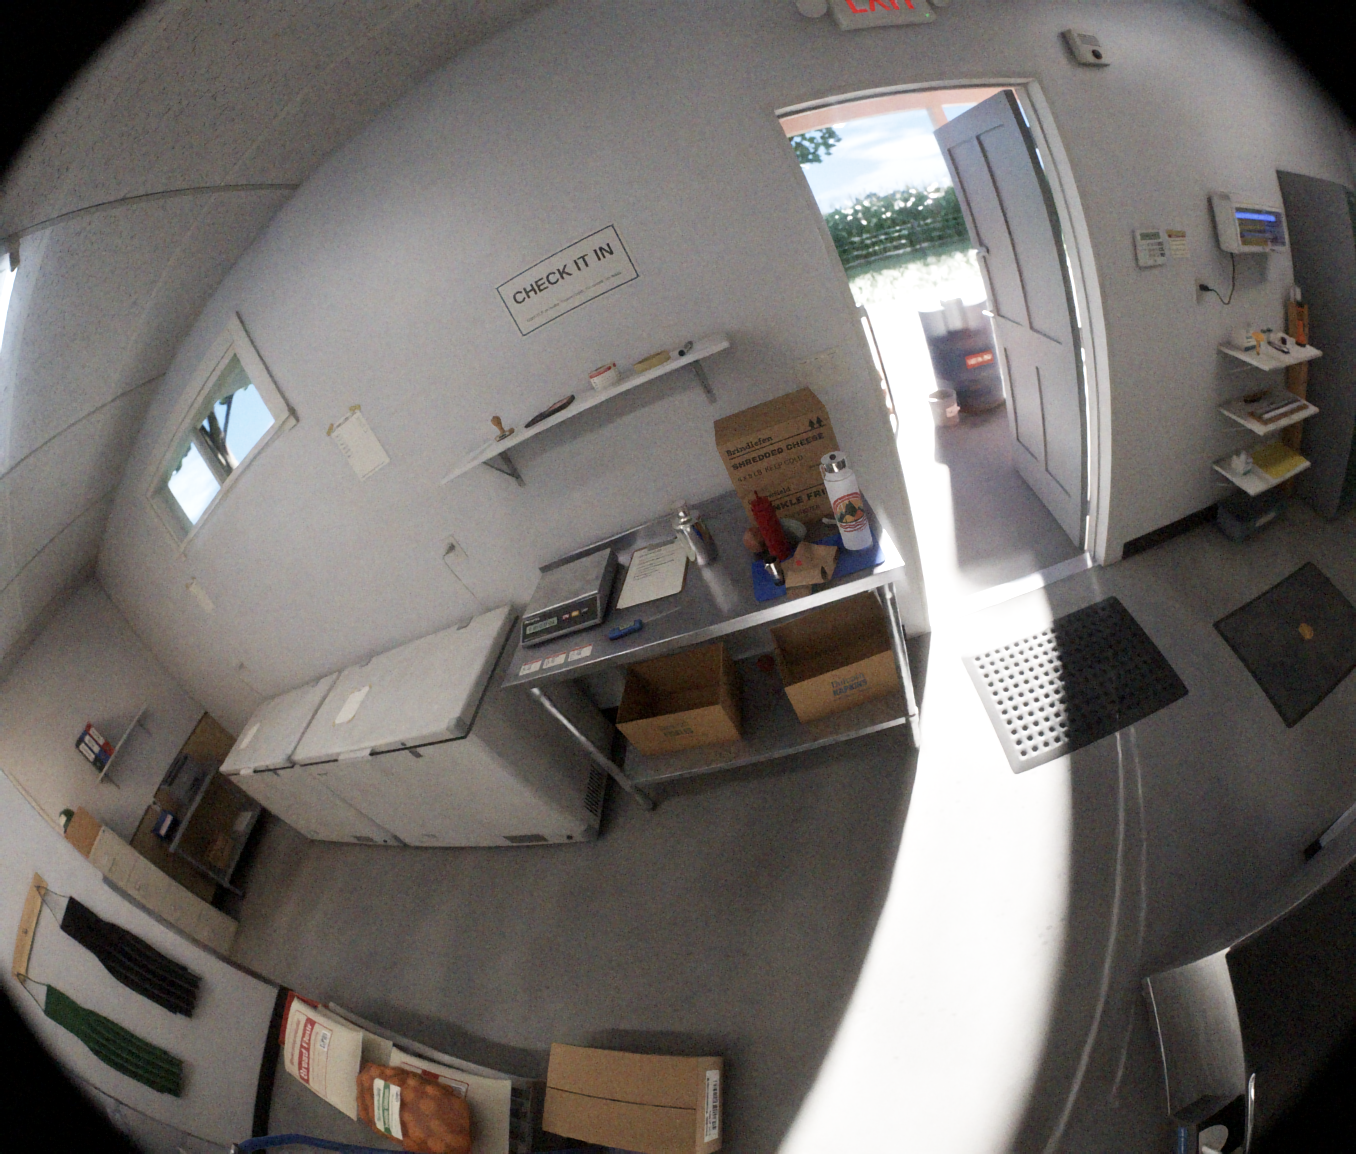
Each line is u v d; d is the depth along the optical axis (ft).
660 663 6.257
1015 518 7.423
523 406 4.756
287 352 4.141
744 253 3.825
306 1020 2.909
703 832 5.575
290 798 6.539
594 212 3.585
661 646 4.084
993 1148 1.439
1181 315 3.415
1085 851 3.337
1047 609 5.783
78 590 5.769
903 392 13.549
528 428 4.308
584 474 5.234
